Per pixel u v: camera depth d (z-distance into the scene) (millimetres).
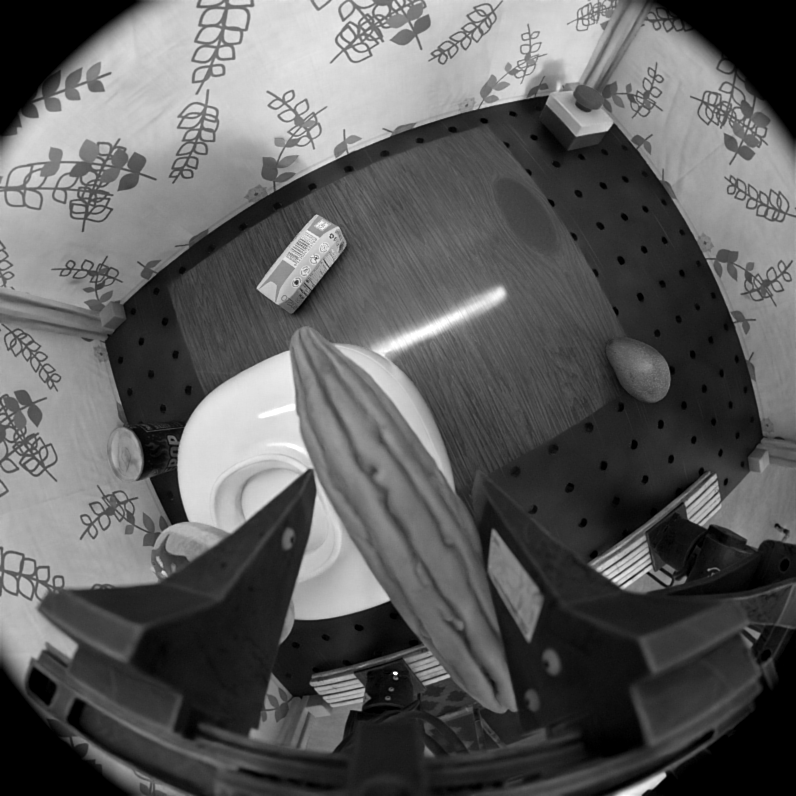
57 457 225
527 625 62
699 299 317
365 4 140
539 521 332
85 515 233
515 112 326
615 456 327
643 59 189
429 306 335
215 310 347
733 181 201
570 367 328
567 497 330
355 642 344
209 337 347
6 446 164
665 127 244
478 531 96
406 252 335
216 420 179
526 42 214
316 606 178
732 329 313
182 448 187
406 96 274
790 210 143
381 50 198
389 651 342
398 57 213
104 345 356
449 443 335
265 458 155
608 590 52
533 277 329
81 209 187
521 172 327
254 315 344
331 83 221
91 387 310
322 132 284
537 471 332
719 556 186
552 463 331
